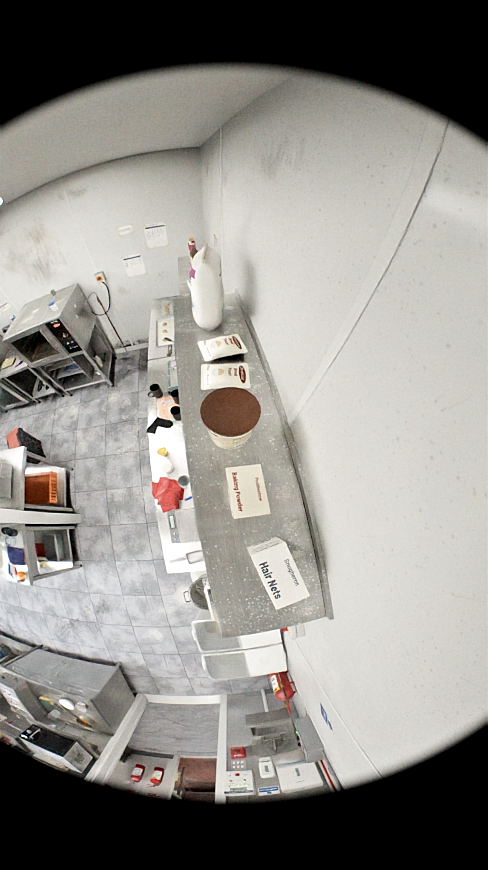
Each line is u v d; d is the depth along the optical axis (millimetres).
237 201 512
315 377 418
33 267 1370
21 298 1650
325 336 347
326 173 141
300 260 332
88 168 613
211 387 685
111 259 1673
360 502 330
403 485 228
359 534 334
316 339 381
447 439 159
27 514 1398
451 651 85
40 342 2031
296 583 405
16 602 1608
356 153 78
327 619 465
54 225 1042
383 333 215
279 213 317
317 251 271
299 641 789
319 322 352
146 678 1382
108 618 1730
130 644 1604
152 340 2047
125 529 2184
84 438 2588
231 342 740
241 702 1150
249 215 470
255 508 417
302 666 734
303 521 561
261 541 541
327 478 448
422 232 99
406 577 206
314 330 378
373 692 170
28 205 694
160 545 2133
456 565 132
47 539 1799
